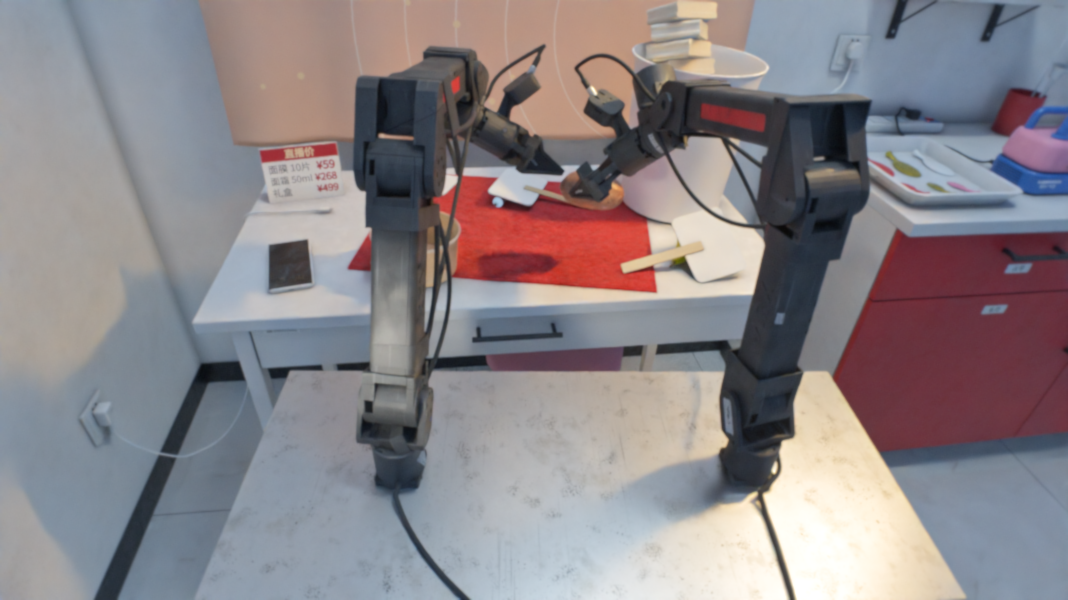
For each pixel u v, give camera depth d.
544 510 0.701
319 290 0.975
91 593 1.199
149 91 1.336
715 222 1.066
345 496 0.707
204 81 1.340
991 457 1.696
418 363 0.674
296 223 1.153
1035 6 1.375
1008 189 1.217
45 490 1.084
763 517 0.702
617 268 1.050
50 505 1.095
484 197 1.260
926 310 1.304
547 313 0.976
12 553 0.990
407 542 0.661
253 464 0.739
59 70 1.182
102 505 1.259
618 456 0.770
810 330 1.497
